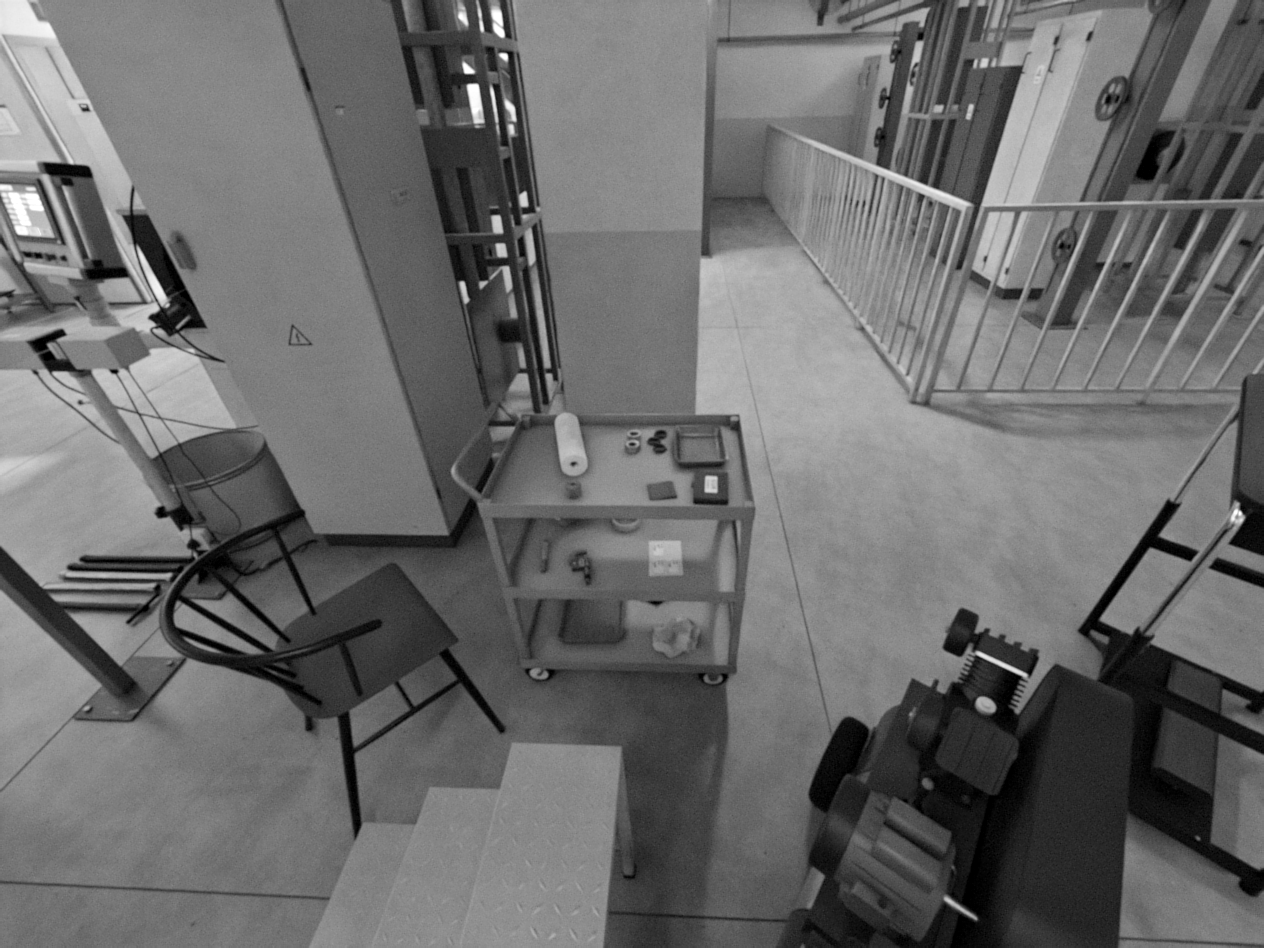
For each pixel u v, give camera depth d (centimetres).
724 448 153.7
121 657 196.4
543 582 158.3
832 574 221.2
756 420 324.6
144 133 147.5
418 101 224.3
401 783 158.0
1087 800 79.8
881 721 138.1
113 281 529.7
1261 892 130.0
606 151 187.0
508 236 240.6
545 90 177.7
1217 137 876.4
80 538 251.1
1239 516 101.7
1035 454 288.1
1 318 517.4
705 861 140.2
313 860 142.6
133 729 173.7
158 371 405.8
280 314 176.2
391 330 182.2
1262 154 396.2
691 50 169.8
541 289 303.4
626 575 159.8
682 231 201.0
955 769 92.8
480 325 281.5
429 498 219.4
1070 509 250.8
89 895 137.4
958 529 241.5
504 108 228.9
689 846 143.1
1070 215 448.2
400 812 151.6
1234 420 142.2
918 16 816.4
